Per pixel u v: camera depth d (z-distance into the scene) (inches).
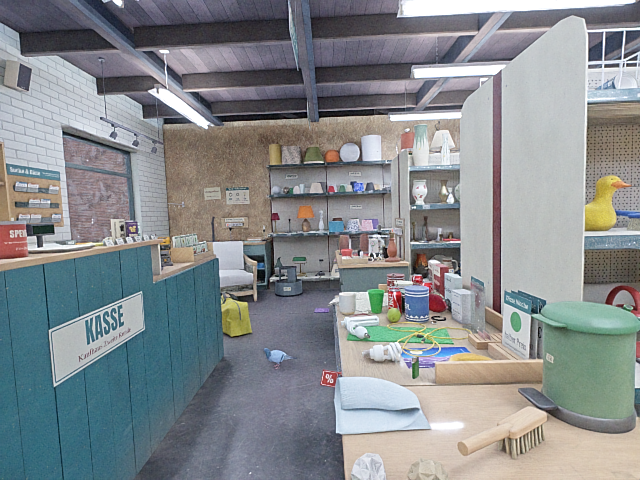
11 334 42.64
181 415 89.74
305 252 255.64
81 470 53.51
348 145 236.88
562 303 33.95
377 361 46.64
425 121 249.98
